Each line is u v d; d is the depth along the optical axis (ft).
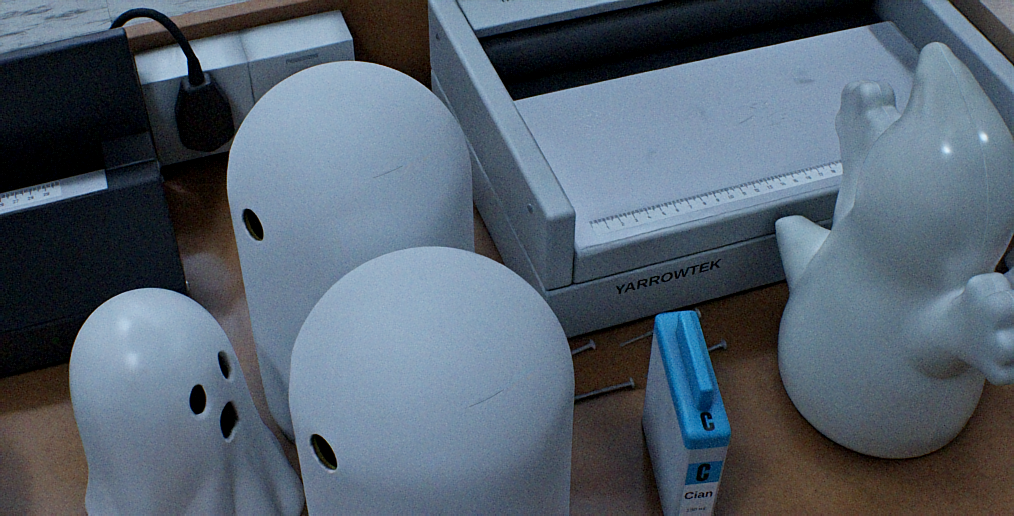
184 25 3.208
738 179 2.894
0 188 2.842
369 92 2.281
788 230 2.817
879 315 2.472
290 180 2.227
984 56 3.007
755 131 3.011
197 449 2.275
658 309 2.952
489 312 1.933
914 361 2.462
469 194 2.406
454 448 1.878
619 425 2.777
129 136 2.855
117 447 2.236
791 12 3.297
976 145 2.232
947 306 2.367
